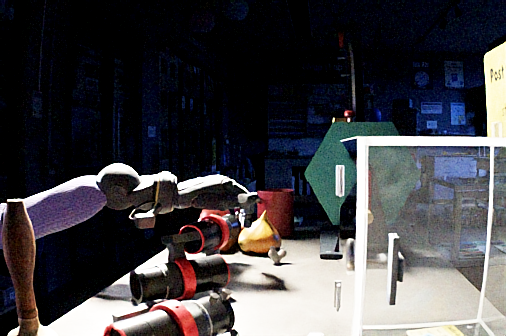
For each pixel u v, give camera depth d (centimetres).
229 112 889.0
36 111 267.9
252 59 877.6
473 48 768.2
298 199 150.5
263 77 875.8
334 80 855.0
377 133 75.5
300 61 863.4
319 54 857.2
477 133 814.6
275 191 100.6
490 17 555.6
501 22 570.9
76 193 62.5
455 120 820.4
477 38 688.2
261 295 56.3
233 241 84.0
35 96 265.8
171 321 36.0
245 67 880.4
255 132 882.7
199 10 486.1
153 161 489.3
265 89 876.2
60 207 62.1
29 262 28.3
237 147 889.4
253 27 690.4
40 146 277.5
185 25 599.5
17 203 28.2
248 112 883.2
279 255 72.0
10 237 27.5
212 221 65.2
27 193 262.2
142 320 34.8
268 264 71.7
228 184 66.6
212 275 54.8
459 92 817.1
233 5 444.2
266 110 877.7
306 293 56.7
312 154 864.4
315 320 47.2
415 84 830.1
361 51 121.9
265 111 878.0
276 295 56.2
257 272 67.1
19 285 28.0
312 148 863.8
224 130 855.4
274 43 805.6
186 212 508.1
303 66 862.9
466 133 805.6
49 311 240.2
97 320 46.1
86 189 62.8
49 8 277.2
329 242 82.8
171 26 541.4
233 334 40.2
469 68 811.2
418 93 830.6
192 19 486.5
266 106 877.3
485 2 493.7
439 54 818.5
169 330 35.3
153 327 34.5
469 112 815.6
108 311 49.1
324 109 845.4
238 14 447.0
